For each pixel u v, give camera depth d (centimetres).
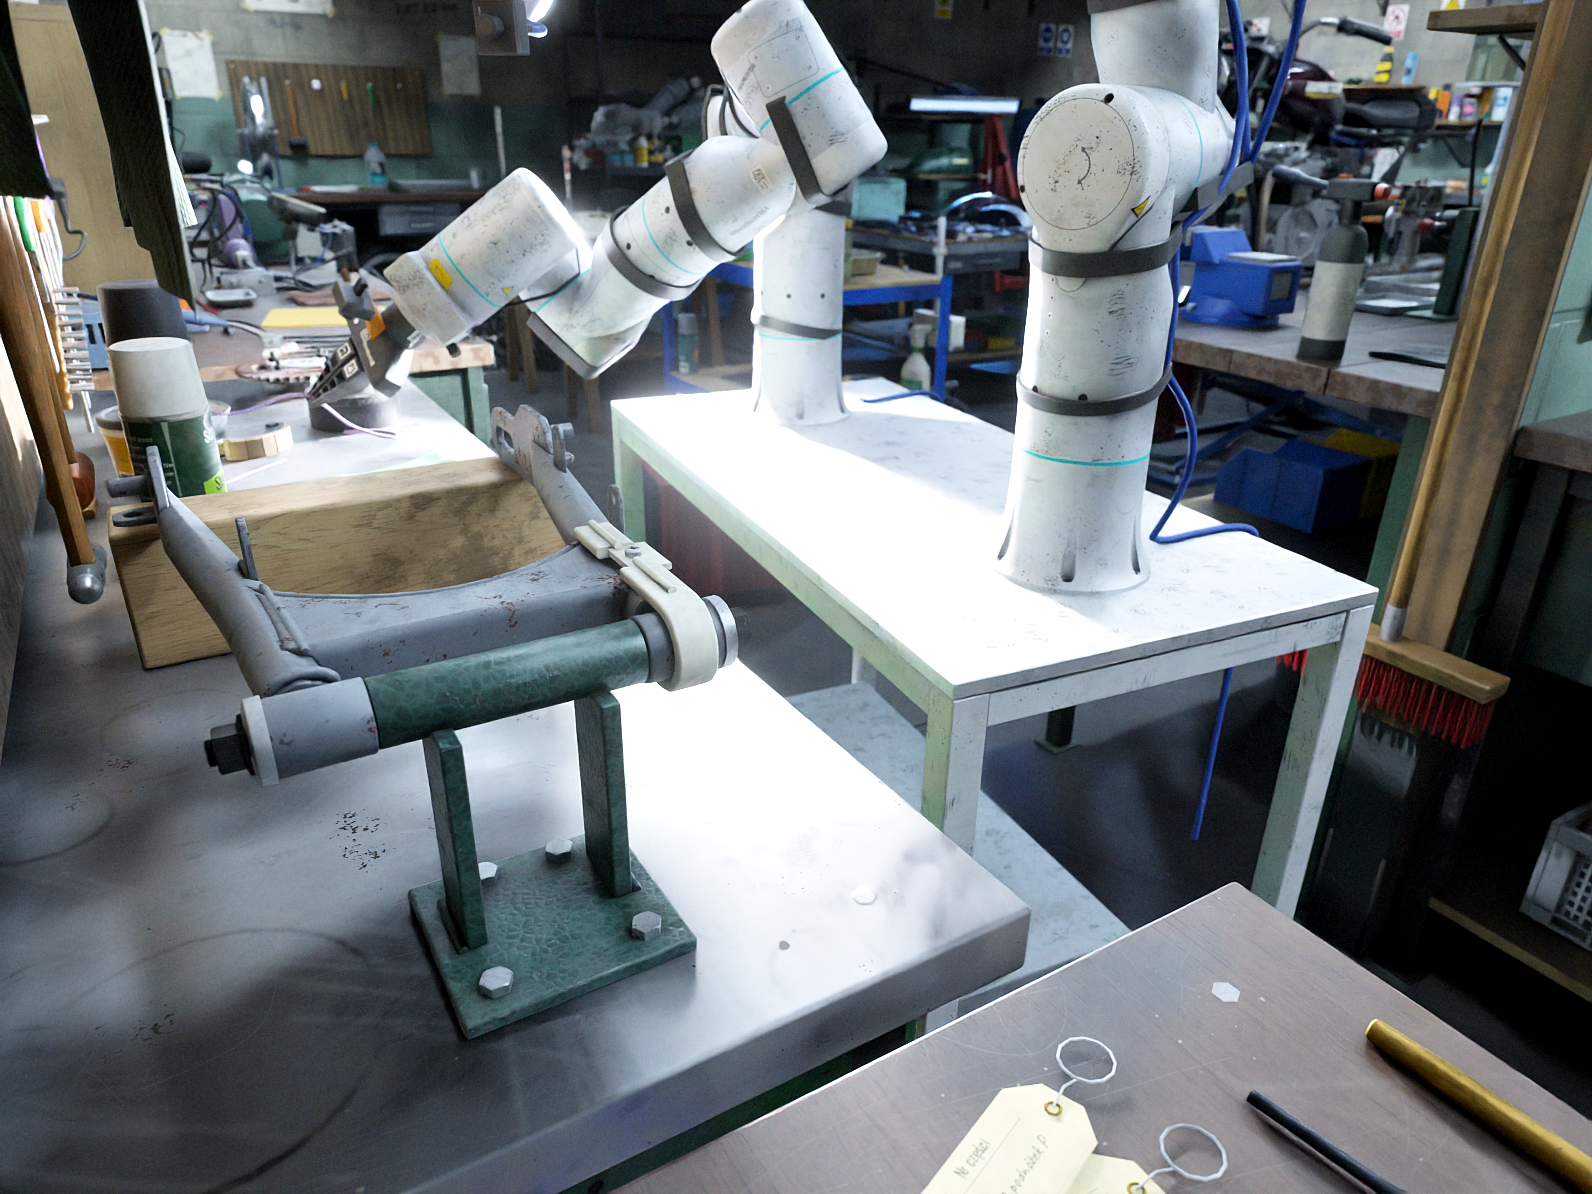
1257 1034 45.0
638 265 114.8
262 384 155.3
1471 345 129.7
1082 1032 44.9
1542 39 116.9
